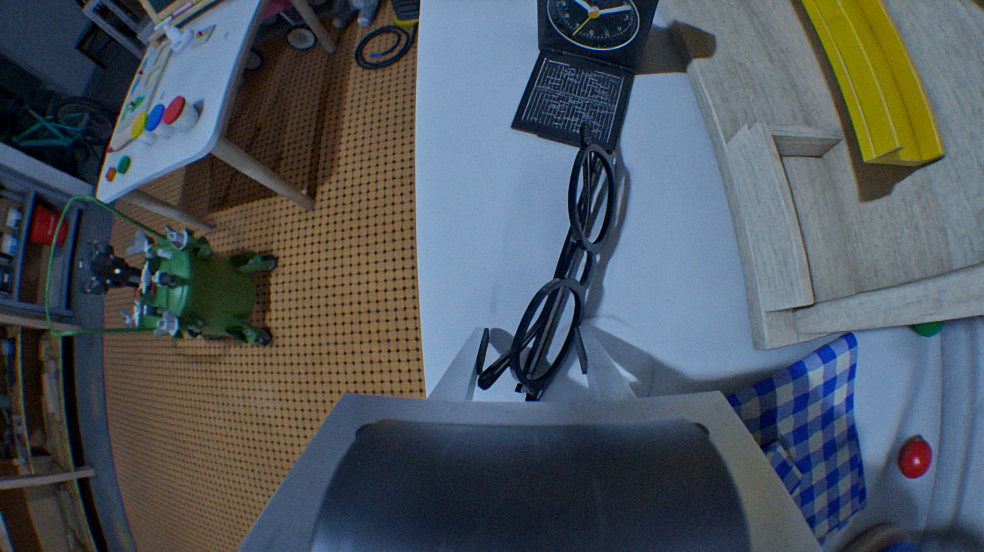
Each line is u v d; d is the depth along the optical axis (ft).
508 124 0.682
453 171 0.673
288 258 3.426
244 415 3.167
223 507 2.985
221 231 3.587
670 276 0.605
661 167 0.641
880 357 0.526
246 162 2.427
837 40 0.313
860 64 0.288
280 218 3.522
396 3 3.533
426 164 0.681
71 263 4.023
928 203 0.312
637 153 0.650
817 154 0.559
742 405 0.511
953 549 0.260
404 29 3.863
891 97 0.309
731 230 0.609
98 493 3.125
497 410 0.262
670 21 0.674
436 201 0.665
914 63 0.266
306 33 3.709
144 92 2.113
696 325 0.586
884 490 0.461
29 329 2.974
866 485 0.475
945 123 0.243
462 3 0.760
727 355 0.570
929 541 0.364
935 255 0.309
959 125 0.217
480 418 0.253
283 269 3.410
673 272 0.605
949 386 0.458
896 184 0.377
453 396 0.402
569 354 0.597
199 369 3.307
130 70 4.877
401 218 3.384
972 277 0.167
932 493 0.425
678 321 0.590
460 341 0.616
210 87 2.001
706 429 0.214
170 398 3.280
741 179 0.554
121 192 1.985
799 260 0.430
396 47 3.811
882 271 0.435
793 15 0.512
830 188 0.555
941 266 0.297
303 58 3.959
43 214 3.125
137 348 3.456
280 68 3.979
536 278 0.624
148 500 3.044
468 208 0.657
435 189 0.669
